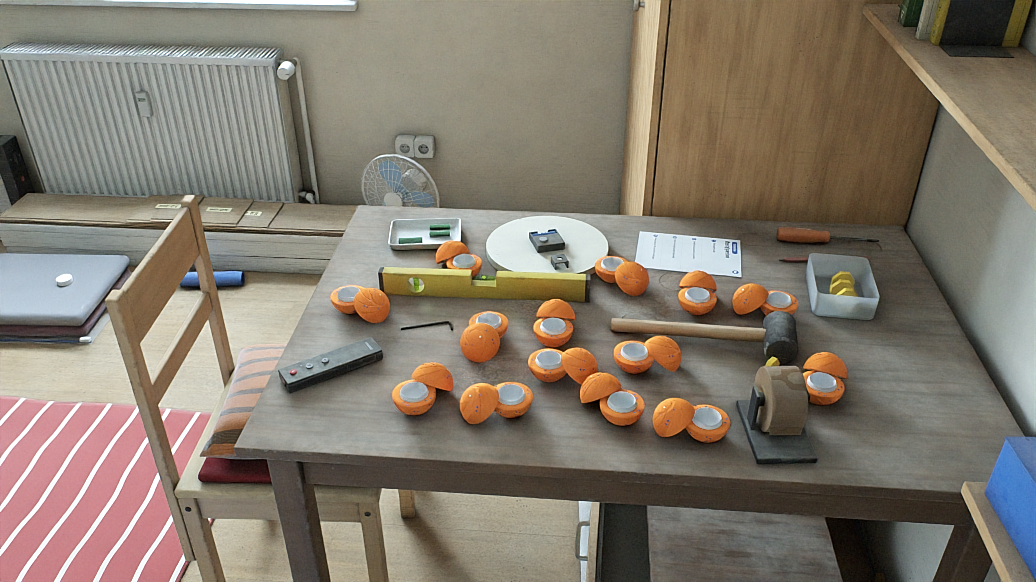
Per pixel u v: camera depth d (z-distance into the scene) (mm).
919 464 1292
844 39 1741
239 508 1706
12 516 2205
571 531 2159
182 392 2617
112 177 3347
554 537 2144
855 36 1736
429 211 1968
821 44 1751
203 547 1761
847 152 1869
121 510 2219
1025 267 1423
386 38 3087
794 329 1501
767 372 1299
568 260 1747
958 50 1438
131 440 2435
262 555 2103
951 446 1323
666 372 1477
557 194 3358
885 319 1604
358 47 3114
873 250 1812
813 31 1738
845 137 1851
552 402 1414
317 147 3343
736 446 1326
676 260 1780
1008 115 1207
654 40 1856
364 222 1927
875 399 1416
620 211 3256
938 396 1421
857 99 1804
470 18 3021
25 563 2081
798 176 1909
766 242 1842
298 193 3349
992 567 1488
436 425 1370
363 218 1942
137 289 1520
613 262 1722
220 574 1832
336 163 3373
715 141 1883
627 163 2860
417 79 3159
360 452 1320
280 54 3088
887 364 1492
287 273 3179
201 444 1773
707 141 1884
